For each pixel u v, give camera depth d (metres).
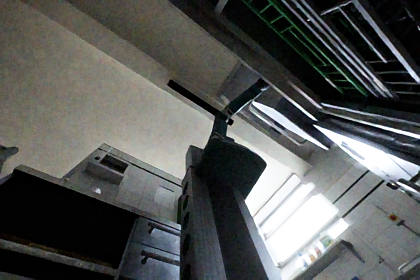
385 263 2.006
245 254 0.493
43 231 0.811
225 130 1.085
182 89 2.534
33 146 2.949
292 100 0.706
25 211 0.760
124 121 2.958
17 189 0.717
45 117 2.796
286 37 0.502
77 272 0.600
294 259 3.138
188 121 3.081
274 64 0.608
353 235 2.383
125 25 2.453
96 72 2.635
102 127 2.956
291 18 0.412
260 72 0.647
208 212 0.590
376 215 2.284
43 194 0.739
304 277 2.542
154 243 0.757
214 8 0.527
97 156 1.490
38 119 2.796
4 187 0.657
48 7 2.091
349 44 0.375
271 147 3.170
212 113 2.725
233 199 0.732
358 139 0.586
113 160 1.642
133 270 0.621
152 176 1.908
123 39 2.299
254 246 0.534
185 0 0.540
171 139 3.174
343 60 0.431
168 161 3.336
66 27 2.183
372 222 2.284
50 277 0.595
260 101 1.419
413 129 0.419
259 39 0.604
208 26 0.573
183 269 0.461
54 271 0.586
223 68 2.811
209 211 0.597
